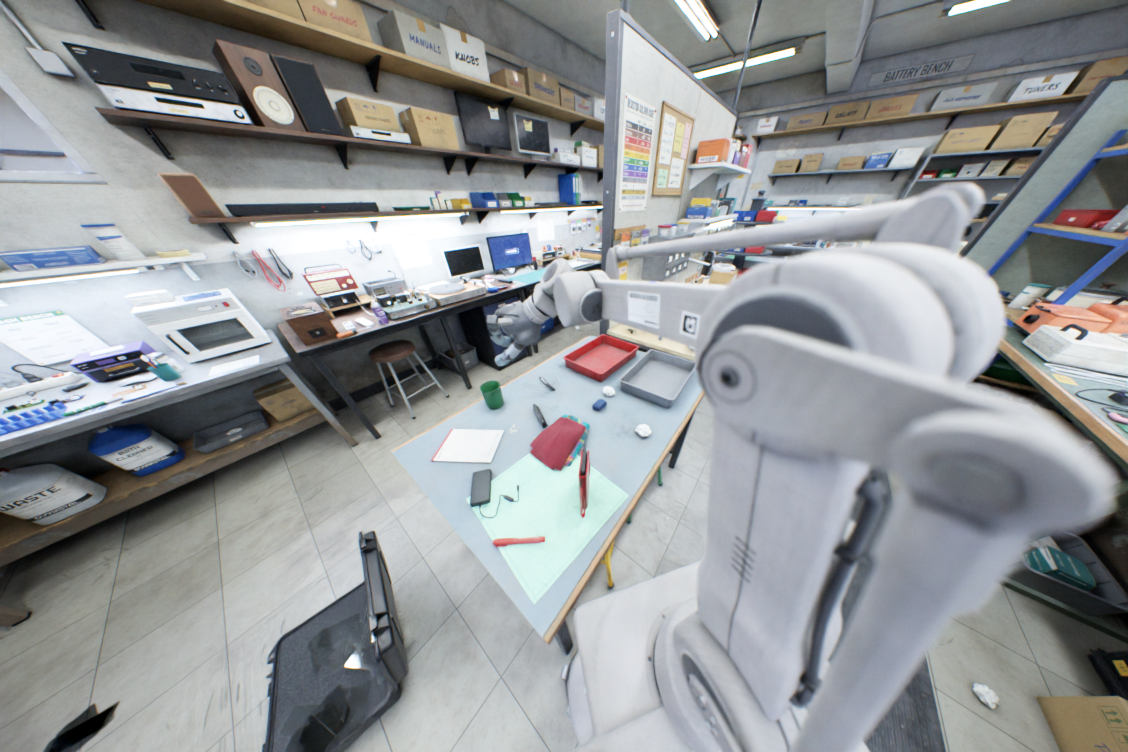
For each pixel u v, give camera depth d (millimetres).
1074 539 1181
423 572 1231
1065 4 2192
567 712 805
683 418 1001
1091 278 1276
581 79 2843
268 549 1322
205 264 1450
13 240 1079
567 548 633
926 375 68
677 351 1358
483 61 1910
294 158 1554
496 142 2275
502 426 979
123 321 1326
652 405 1066
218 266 1485
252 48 1328
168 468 1431
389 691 853
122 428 1322
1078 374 1070
